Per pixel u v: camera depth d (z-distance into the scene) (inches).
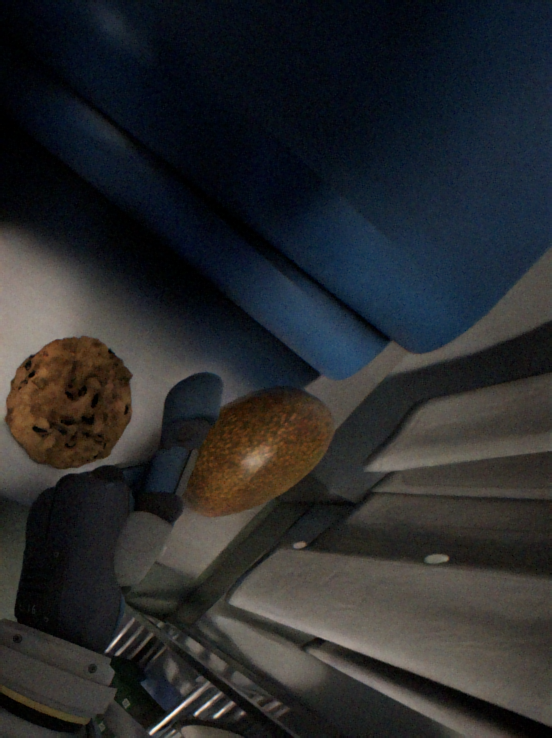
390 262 4.79
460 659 8.99
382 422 20.73
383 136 4.09
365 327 6.02
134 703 35.95
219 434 6.05
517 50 3.75
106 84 4.01
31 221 5.76
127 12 3.52
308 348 6.52
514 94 3.92
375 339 6.12
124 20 3.56
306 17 3.58
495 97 3.93
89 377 6.63
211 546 9.50
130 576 3.77
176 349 6.89
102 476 3.73
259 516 43.39
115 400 6.97
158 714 37.77
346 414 7.78
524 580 9.12
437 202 4.41
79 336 6.68
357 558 13.05
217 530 9.23
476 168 4.24
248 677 34.57
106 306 6.45
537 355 13.34
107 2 3.49
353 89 3.90
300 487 35.21
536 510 10.35
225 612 42.84
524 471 11.01
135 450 7.94
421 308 5.18
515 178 4.31
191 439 3.44
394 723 24.46
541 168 4.28
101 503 3.66
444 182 4.31
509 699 8.07
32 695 3.45
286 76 3.79
